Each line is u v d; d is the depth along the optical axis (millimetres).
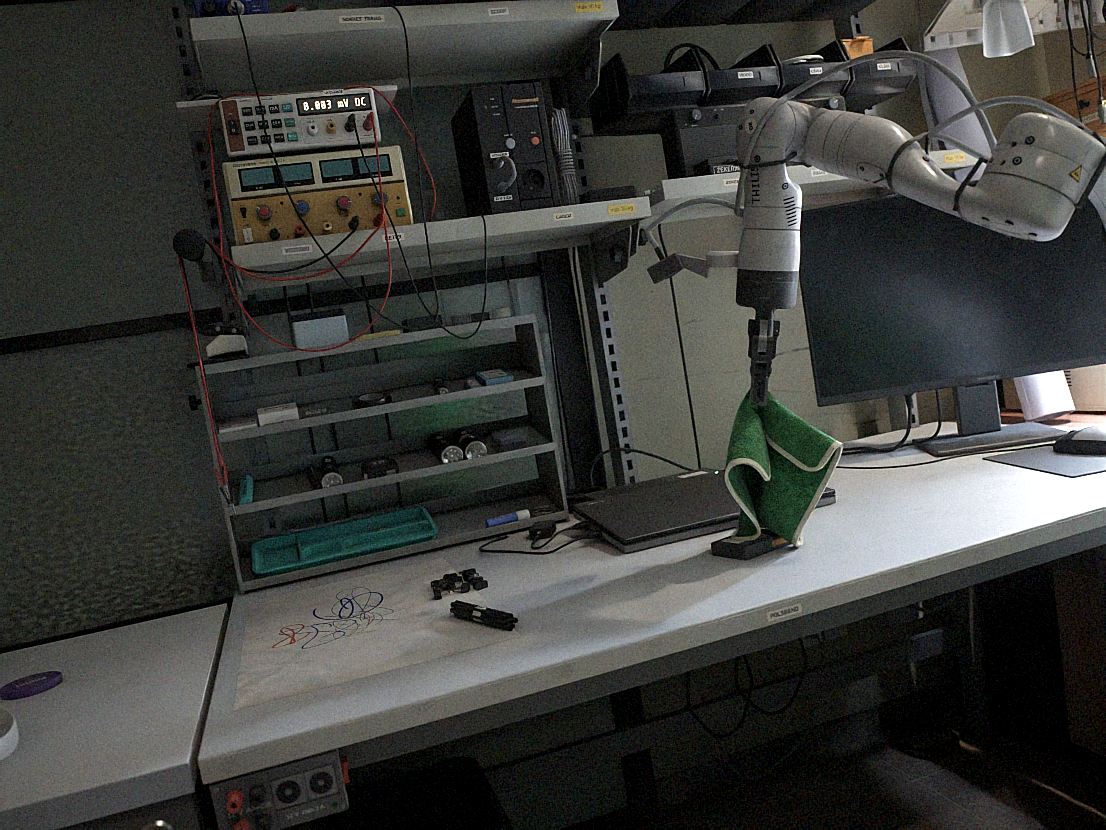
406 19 1301
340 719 814
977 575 1087
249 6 1255
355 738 814
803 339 1994
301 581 1434
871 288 1599
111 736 863
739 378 1948
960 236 1567
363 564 1487
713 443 1933
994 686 1966
